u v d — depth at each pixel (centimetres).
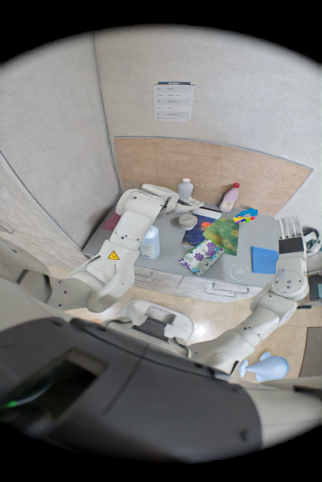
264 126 39.3
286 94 22.7
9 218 54.4
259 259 64.5
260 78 20.4
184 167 69.2
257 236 73.9
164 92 35.2
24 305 6.7
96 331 7.9
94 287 32.2
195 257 65.0
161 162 69.1
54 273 151.3
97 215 77.9
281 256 36.6
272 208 77.7
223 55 15.0
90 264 37.6
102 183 71.9
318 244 29.5
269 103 29.2
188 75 26.5
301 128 33.2
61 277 148.9
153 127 52.2
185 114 43.7
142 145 61.3
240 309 130.0
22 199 36.5
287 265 30.4
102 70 25.1
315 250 29.6
